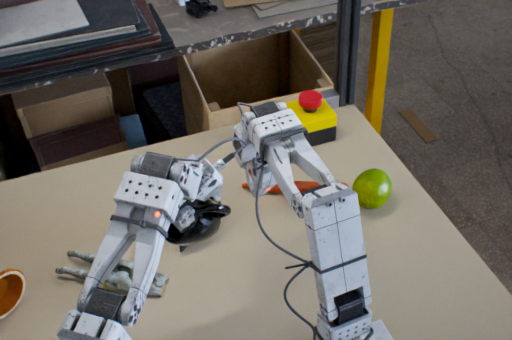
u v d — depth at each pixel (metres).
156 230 0.593
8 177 1.642
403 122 2.401
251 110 0.775
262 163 0.754
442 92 2.531
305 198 0.670
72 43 1.117
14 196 1.066
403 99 2.507
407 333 0.846
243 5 1.298
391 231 0.979
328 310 0.699
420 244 0.958
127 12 1.161
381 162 1.095
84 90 1.421
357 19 1.103
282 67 1.657
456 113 2.430
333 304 0.699
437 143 2.306
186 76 1.510
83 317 0.556
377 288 0.902
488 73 2.616
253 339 0.848
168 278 0.917
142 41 1.161
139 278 0.577
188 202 0.699
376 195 0.977
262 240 0.975
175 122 1.833
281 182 0.714
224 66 1.638
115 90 1.724
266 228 0.993
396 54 2.744
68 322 0.555
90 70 1.152
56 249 0.976
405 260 0.937
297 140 0.740
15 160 2.067
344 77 1.171
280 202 1.033
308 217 0.668
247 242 0.973
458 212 2.053
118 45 1.147
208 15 1.286
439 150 2.277
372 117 1.654
